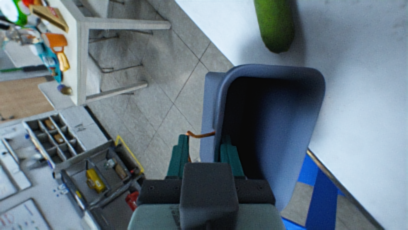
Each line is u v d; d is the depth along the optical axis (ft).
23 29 3.857
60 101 6.032
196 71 5.193
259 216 0.361
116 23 3.924
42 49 4.754
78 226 8.933
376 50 0.803
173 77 5.844
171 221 0.347
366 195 1.039
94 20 3.619
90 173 9.066
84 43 3.797
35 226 8.255
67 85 4.943
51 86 6.143
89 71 6.188
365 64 0.839
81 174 10.121
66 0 3.530
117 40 6.928
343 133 0.990
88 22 3.516
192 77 5.365
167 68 5.857
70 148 9.792
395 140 0.877
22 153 9.402
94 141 10.333
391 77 0.807
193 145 6.513
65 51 4.159
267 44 0.924
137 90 7.373
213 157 0.646
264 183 0.440
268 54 1.070
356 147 0.979
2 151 9.019
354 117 0.935
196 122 5.976
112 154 10.250
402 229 1.003
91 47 8.331
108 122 10.382
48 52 4.795
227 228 0.325
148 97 7.089
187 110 6.023
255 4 0.898
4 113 9.963
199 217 0.308
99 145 10.370
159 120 7.216
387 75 0.812
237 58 1.195
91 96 5.351
